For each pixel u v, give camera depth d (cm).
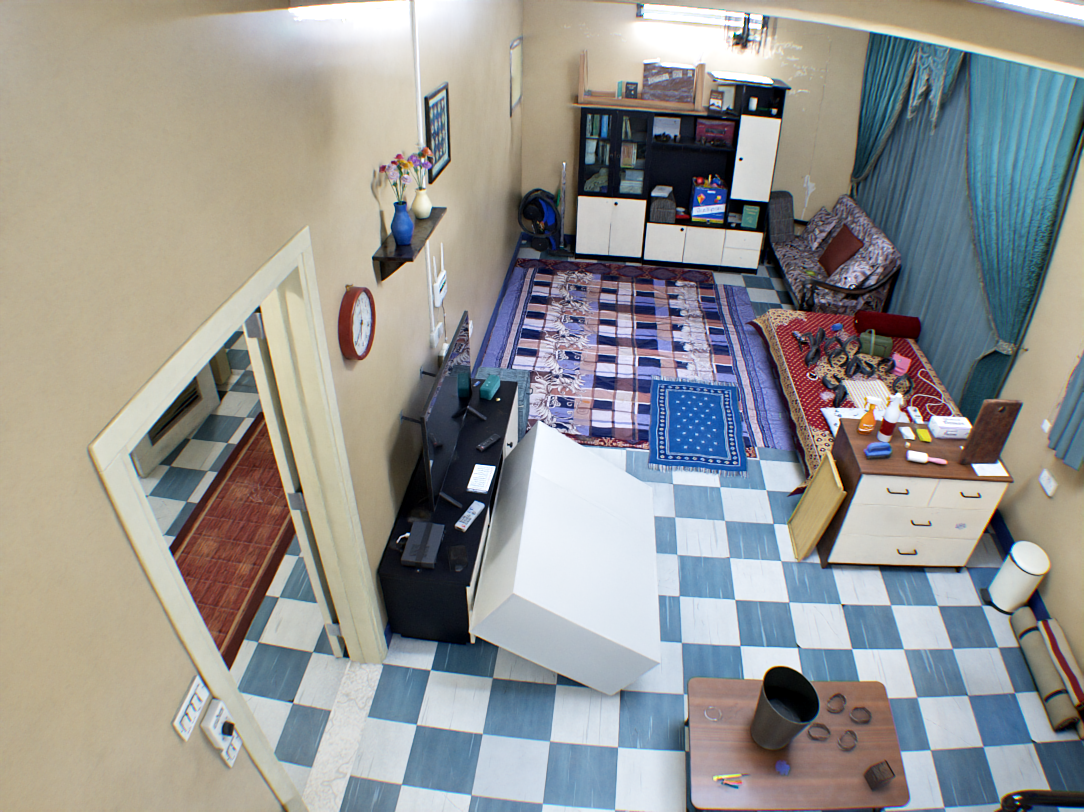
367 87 237.8
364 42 228.2
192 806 145.4
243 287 164.9
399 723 289.9
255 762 181.2
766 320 535.1
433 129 334.2
